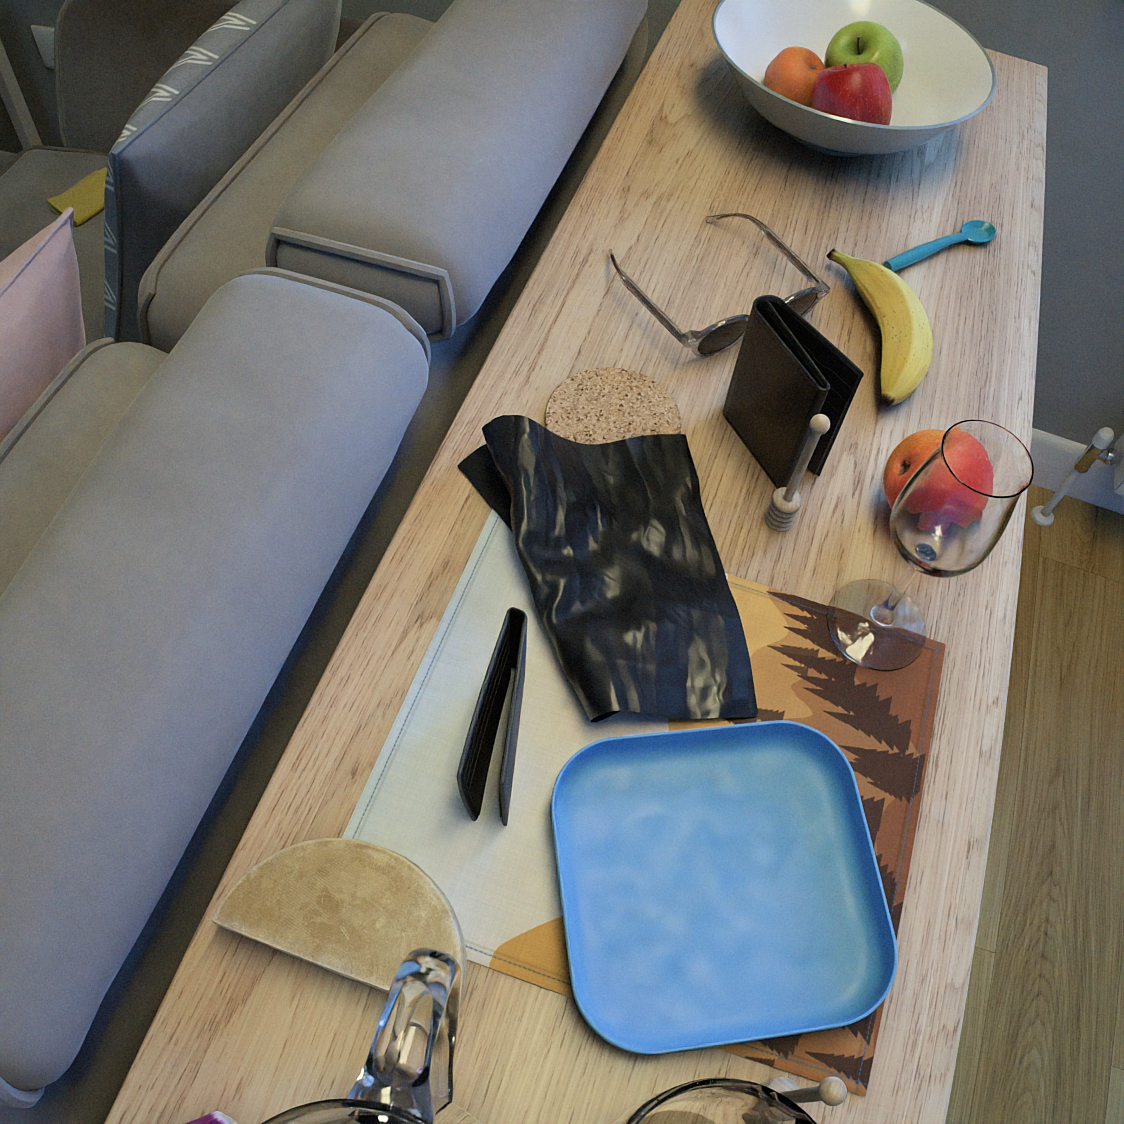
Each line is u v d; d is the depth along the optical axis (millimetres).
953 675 620
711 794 569
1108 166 1215
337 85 963
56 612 512
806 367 611
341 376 610
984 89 833
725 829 559
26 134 1748
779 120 833
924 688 612
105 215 911
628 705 567
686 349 753
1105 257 1326
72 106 1403
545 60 800
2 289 723
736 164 878
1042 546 1656
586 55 835
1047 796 1422
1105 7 1053
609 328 761
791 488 639
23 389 752
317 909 500
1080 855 1377
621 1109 485
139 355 771
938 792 580
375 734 583
